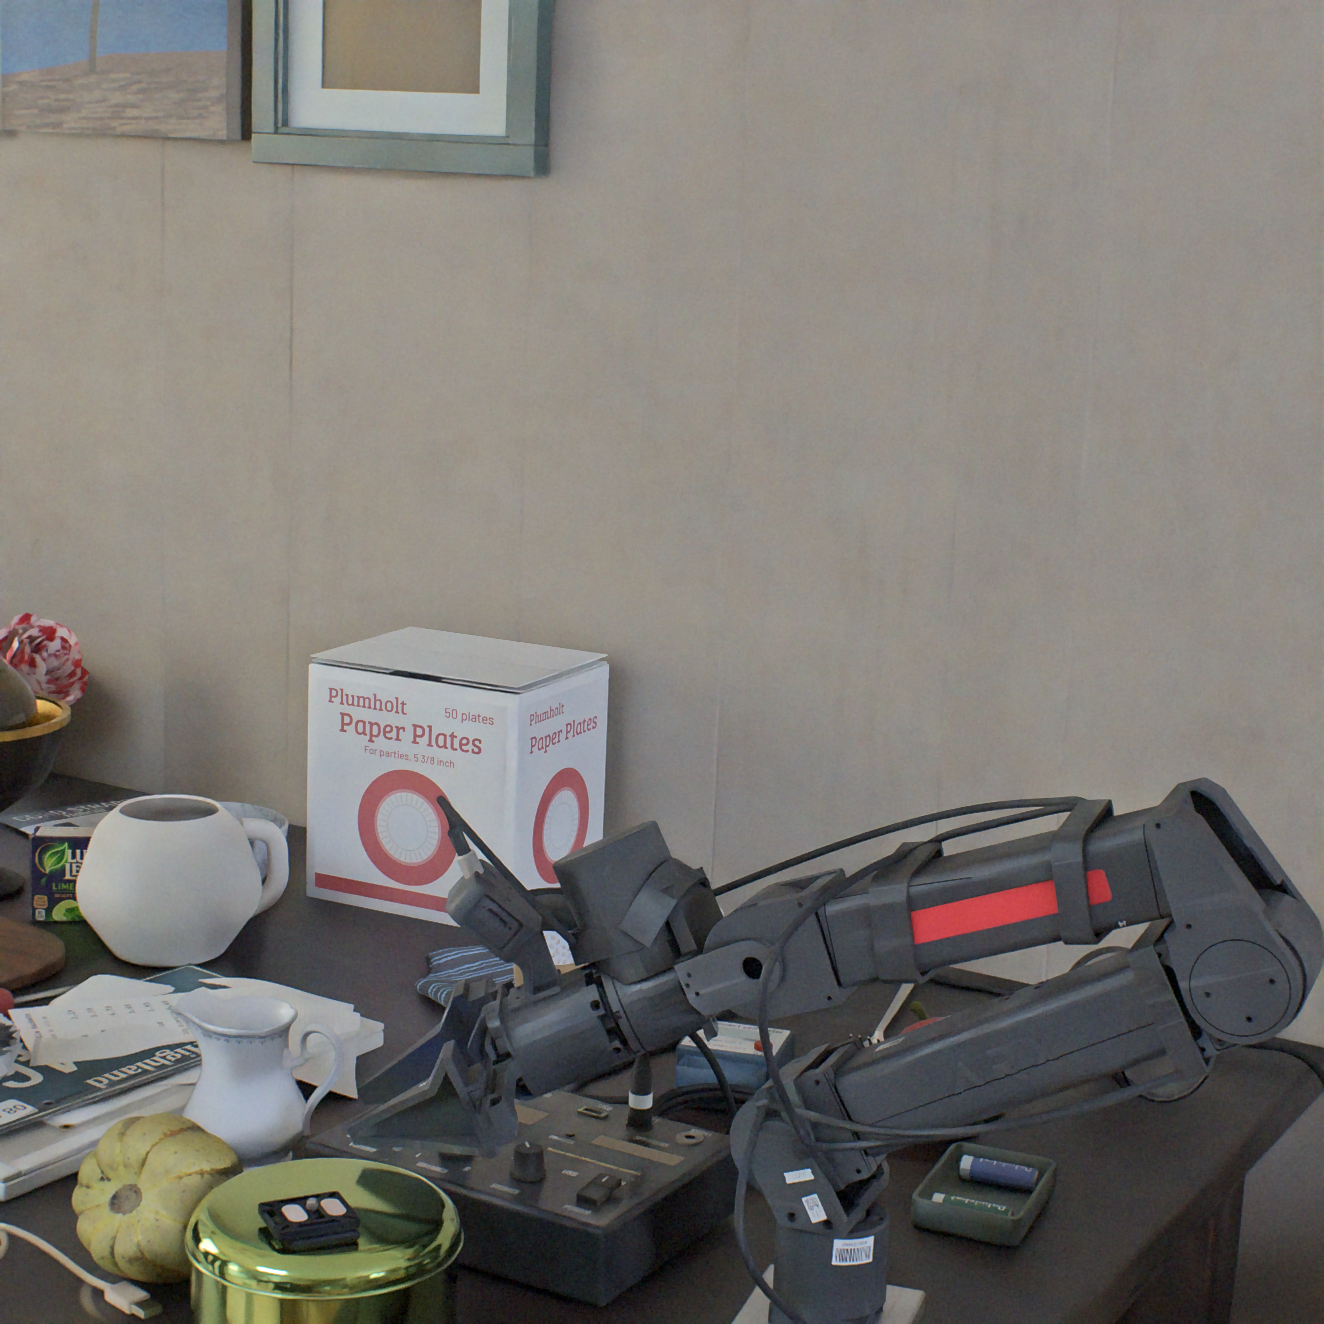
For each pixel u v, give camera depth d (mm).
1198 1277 1798
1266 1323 1925
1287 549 1821
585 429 2111
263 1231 1281
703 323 2038
